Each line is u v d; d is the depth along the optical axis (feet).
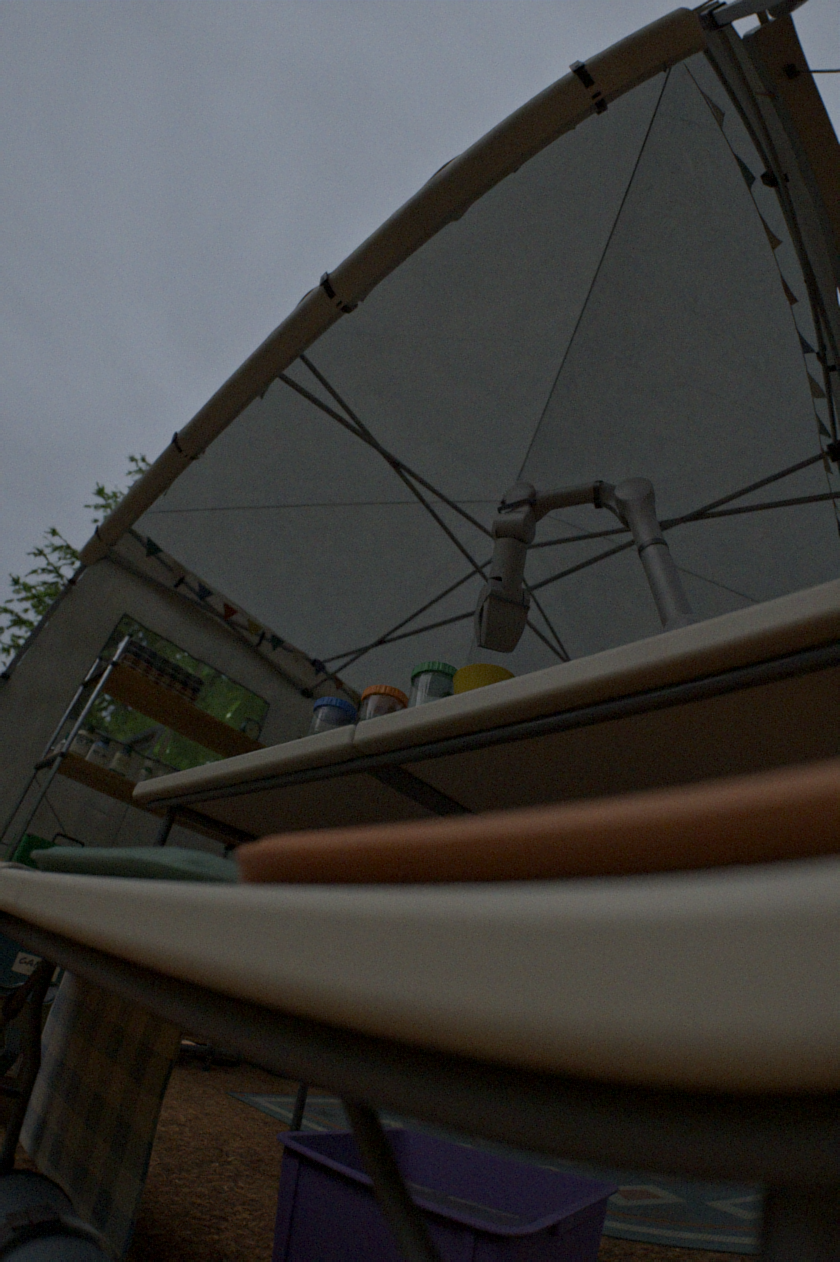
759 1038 0.225
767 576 7.963
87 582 7.910
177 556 9.280
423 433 7.510
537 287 5.391
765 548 7.431
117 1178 1.448
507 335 5.952
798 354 4.934
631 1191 3.140
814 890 0.249
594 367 6.358
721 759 1.858
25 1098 1.942
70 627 7.524
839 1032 0.202
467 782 2.379
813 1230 0.218
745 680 1.356
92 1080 1.878
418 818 2.922
